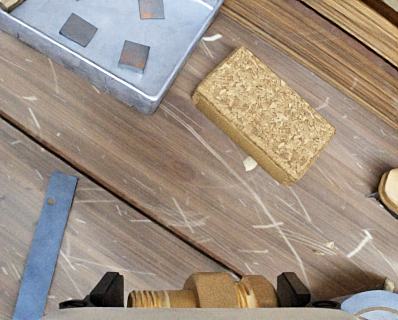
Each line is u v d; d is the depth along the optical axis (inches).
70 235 15.01
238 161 16.97
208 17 17.08
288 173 16.18
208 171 16.62
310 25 17.20
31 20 16.92
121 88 15.93
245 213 16.42
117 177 15.91
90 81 16.56
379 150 18.34
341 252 16.69
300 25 17.46
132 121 16.63
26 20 16.88
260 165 16.93
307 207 16.96
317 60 18.43
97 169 15.86
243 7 18.26
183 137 16.83
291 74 18.56
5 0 16.55
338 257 16.61
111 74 15.62
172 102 17.15
